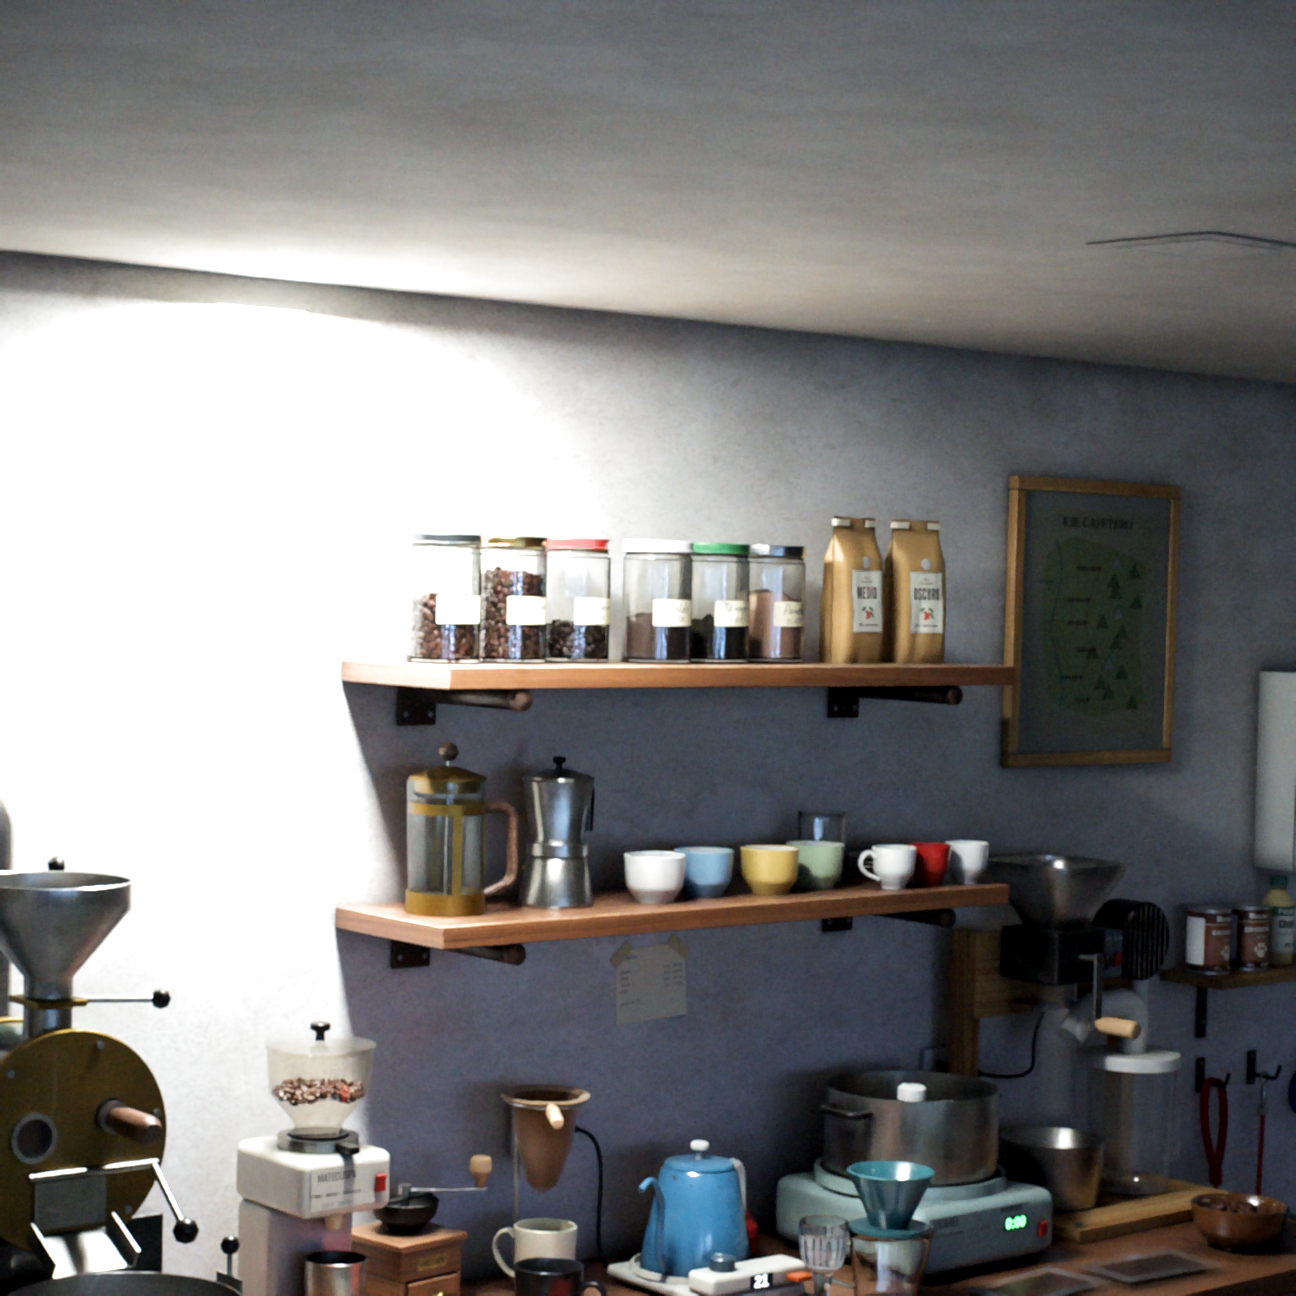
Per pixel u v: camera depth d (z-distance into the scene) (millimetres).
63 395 3355
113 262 3392
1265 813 4836
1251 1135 4884
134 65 2031
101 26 1884
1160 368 4612
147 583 3439
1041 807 4500
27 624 3336
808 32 1844
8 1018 3106
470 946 3478
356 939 3657
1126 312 3681
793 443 4123
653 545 3740
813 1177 3996
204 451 3484
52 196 2784
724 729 4056
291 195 2733
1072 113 2133
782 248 3070
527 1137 3634
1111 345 4196
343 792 3636
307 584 3588
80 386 3369
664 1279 3712
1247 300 3482
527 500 3811
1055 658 4485
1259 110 2093
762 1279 3685
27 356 3323
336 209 2833
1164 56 1891
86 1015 3406
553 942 3868
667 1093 4012
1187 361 4453
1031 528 4438
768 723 4111
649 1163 3995
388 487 3664
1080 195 2583
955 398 4339
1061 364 4493
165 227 3022
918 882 4063
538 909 3656
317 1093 3370
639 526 3940
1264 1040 4897
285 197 2749
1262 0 1700
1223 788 4797
